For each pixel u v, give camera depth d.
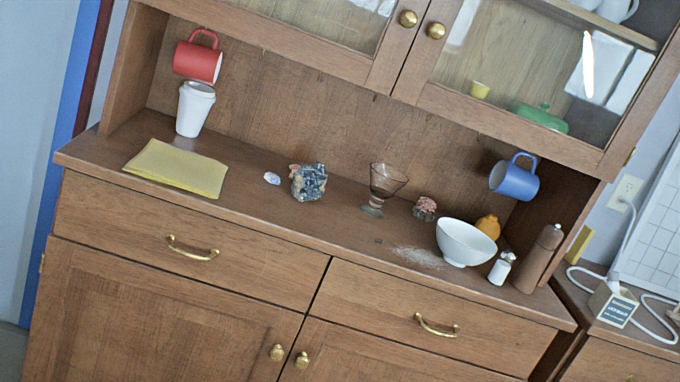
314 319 1.184
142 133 1.244
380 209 1.378
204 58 1.177
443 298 1.170
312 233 1.105
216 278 1.138
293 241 1.091
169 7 1.025
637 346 1.216
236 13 1.032
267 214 1.107
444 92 1.101
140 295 1.157
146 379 1.241
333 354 1.229
